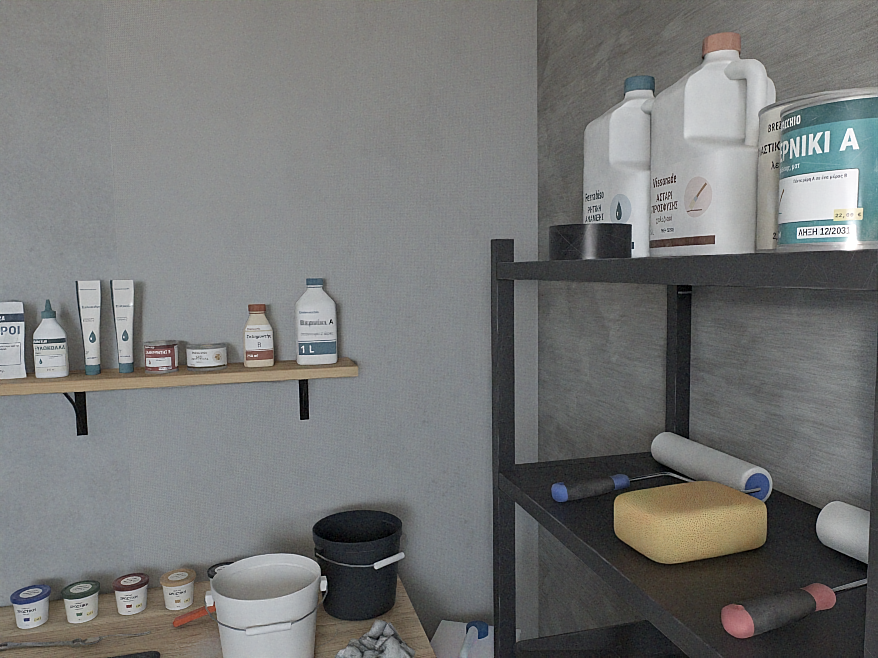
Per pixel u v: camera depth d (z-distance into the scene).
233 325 1.733
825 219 0.521
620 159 1.058
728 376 1.168
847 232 0.512
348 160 1.776
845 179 0.510
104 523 1.691
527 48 1.878
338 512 1.845
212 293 1.714
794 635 0.648
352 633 1.492
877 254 0.445
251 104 1.702
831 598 0.672
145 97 1.637
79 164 1.612
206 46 1.664
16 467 1.629
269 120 1.716
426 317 1.865
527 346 1.951
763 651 0.622
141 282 1.668
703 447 1.102
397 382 1.858
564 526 0.929
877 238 0.505
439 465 1.910
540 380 1.954
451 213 1.860
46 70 1.578
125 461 1.692
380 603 1.558
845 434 0.938
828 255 0.483
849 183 0.509
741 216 0.819
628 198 1.017
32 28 1.564
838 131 0.510
